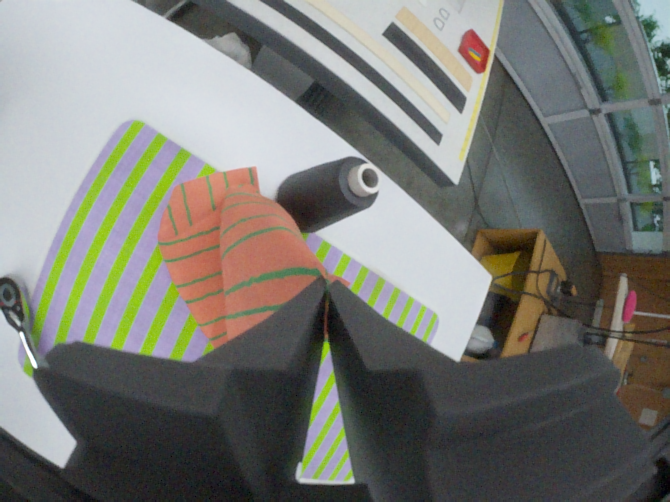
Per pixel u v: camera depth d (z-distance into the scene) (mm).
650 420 1861
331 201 218
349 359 60
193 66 242
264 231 142
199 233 239
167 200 240
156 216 236
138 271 229
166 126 237
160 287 239
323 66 338
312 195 231
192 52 240
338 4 342
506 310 1770
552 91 1805
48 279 185
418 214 379
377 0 374
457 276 421
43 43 153
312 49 327
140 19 206
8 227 161
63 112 183
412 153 434
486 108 1731
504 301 1817
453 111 450
